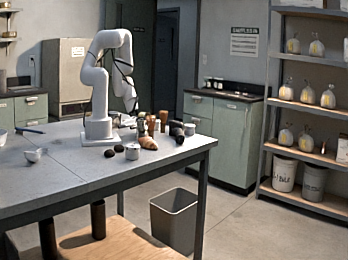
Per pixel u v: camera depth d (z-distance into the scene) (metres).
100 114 1.413
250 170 3.159
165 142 1.497
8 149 1.217
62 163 1.124
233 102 3.116
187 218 2.056
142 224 2.578
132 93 1.609
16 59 3.155
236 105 3.094
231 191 3.328
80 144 1.378
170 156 1.303
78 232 1.931
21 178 0.946
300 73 3.085
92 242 1.841
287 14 3.021
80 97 3.334
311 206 2.681
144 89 4.655
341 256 2.021
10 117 2.658
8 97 2.630
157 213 2.022
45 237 1.552
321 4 2.480
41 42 3.388
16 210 0.776
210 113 3.340
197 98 3.405
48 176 0.991
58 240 1.806
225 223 2.654
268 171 3.487
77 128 1.664
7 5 2.737
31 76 3.352
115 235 1.949
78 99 3.316
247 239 2.400
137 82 4.520
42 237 1.552
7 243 1.391
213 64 3.902
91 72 1.400
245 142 3.060
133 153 1.215
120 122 1.754
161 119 1.690
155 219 2.048
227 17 3.671
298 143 3.017
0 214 0.732
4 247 1.430
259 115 3.151
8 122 2.646
